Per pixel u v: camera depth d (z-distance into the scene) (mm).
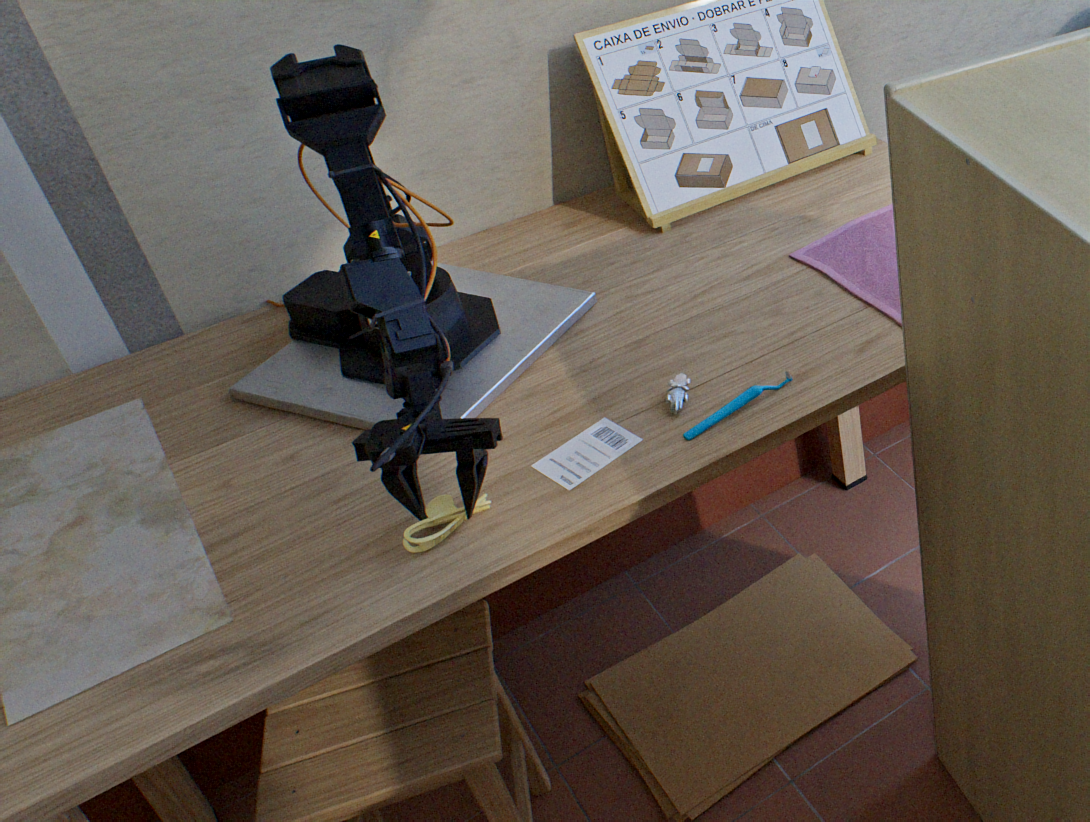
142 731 1196
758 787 2098
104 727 1201
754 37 2053
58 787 1146
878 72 2380
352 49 1404
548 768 2133
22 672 1254
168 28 1578
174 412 1599
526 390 1630
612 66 1917
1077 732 1557
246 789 2105
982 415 1480
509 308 1751
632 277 1853
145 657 1268
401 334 1324
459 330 1676
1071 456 1314
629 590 2467
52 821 1193
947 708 1998
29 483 1487
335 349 1674
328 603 1328
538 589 2381
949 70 1438
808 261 1875
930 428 1643
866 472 2748
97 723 1204
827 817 2051
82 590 1344
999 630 1675
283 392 1598
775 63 2075
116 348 1701
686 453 1523
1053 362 1277
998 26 2536
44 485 1484
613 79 1918
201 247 1717
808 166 2096
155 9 1560
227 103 1660
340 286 1704
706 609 2424
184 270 1715
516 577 1388
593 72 1901
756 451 1552
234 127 1678
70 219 1598
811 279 1843
